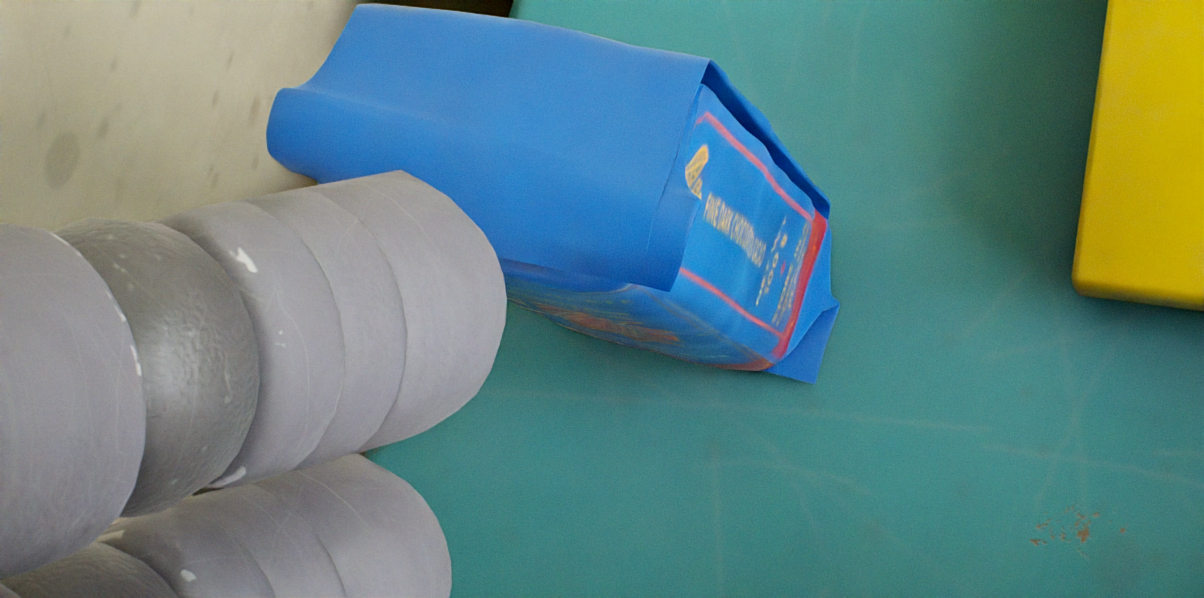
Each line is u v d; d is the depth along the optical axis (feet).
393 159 0.865
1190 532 1.184
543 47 0.876
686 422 1.223
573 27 1.248
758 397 1.219
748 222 0.999
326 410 0.503
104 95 1.080
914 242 1.214
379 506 0.563
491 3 1.556
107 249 0.479
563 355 1.235
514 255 0.864
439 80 0.874
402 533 0.564
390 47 0.882
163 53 1.124
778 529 1.212
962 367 1.206
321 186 0.527
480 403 1.239
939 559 1.200
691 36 1.238
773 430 1.217
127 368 0.461
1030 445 1.198
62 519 0.457
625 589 1.221
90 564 0.521
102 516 0.466
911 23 1.223
